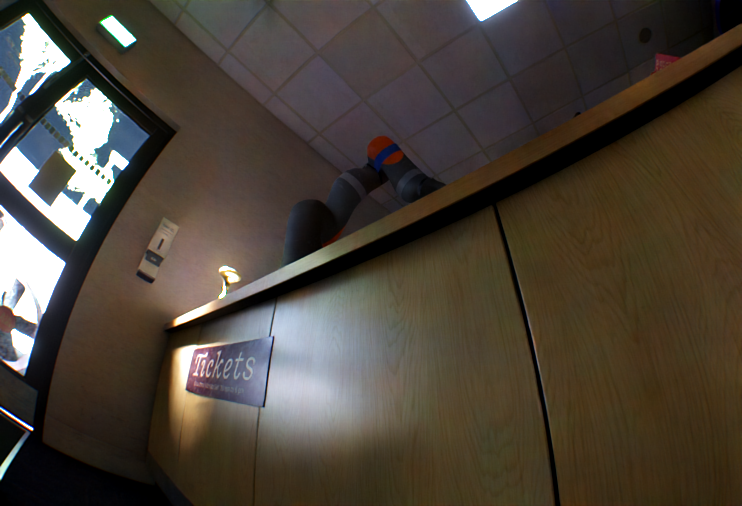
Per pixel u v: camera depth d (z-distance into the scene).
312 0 1.974
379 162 1.213
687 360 0.174
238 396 0.525
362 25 2.158
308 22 2.097
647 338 0.216
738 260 0.183
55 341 0.563
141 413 0.748
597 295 0.280
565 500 0.155
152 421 0.746
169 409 0.703
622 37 2.173
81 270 0.853
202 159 1.808
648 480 0.121
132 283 1.067
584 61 2.379
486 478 0.215
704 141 0.272
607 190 0.342
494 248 0.404
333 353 0.459
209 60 2.182
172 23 1.885
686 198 0.261
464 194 0.439
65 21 0.938
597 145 0.378
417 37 2.252
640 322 0.231
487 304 0.360
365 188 1.196
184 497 0.373
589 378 0.231
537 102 2.706
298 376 0.469
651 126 0.340
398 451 0.289
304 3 1.983
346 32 2.189
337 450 0.329
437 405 0.308
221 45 2.129
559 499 0.160
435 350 0.361
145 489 0.446
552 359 0.269
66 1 0.906
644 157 0.327
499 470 0.215
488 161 3.222
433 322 0.391
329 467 0.313
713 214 0.228
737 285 0.172
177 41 1.900
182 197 1.562
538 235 0.373
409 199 1.163
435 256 0.461
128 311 0.979
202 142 1.858
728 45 0.252
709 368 0.152
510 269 0.374
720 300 0.180
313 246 0.966
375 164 1.251
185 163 1.670
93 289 0.854
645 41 2.165
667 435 0.141
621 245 0.292
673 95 0.314
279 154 2.540
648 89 0.326
